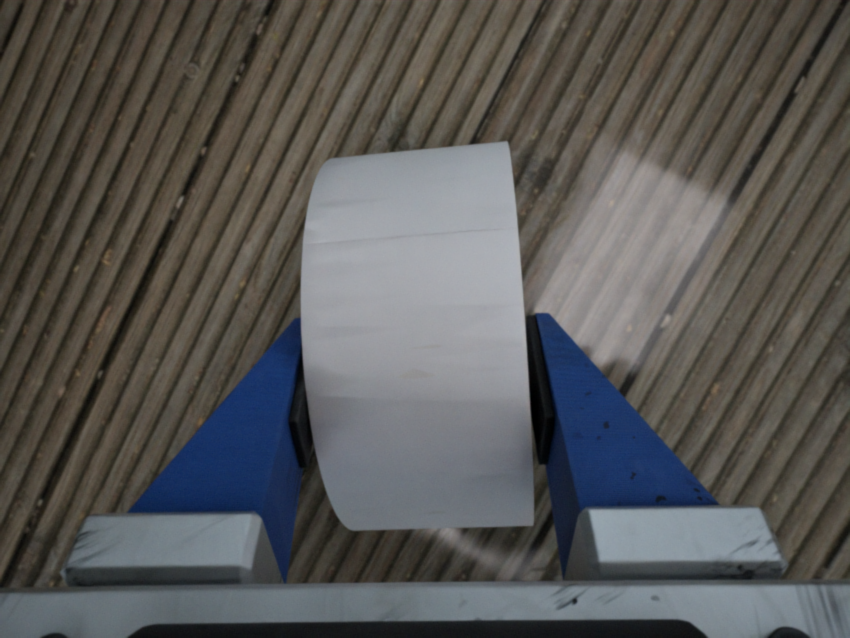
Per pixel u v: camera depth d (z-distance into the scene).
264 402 0.136
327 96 0.245
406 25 0.240
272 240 0.251
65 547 0.270
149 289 0.258
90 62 0.255
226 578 0.102
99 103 0.256
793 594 0.088
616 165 0.235
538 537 0.247
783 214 0.230
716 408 0.237
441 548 0.252
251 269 0.253
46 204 0.261
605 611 0.087
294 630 0.076
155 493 0.118
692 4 0.229
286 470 0.133
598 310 0.239
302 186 0.249
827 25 0.224
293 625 0.078
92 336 0.262
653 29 0.231
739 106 0.229
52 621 0.089
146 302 0.259
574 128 0.236
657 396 0.239
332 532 0.256
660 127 0.232
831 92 0.225
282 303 0.253
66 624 0.088
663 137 0.233
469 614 0.087
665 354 0.237
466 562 0.251
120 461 0.265
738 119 0.229
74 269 0.261
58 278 0.262
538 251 0.240
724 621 0.086
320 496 0.256
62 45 0.256
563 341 0.148
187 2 0.249
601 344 0.240
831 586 0.089
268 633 0.075
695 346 0.236
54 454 0.268
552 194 0.238
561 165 0.237
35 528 0.271
